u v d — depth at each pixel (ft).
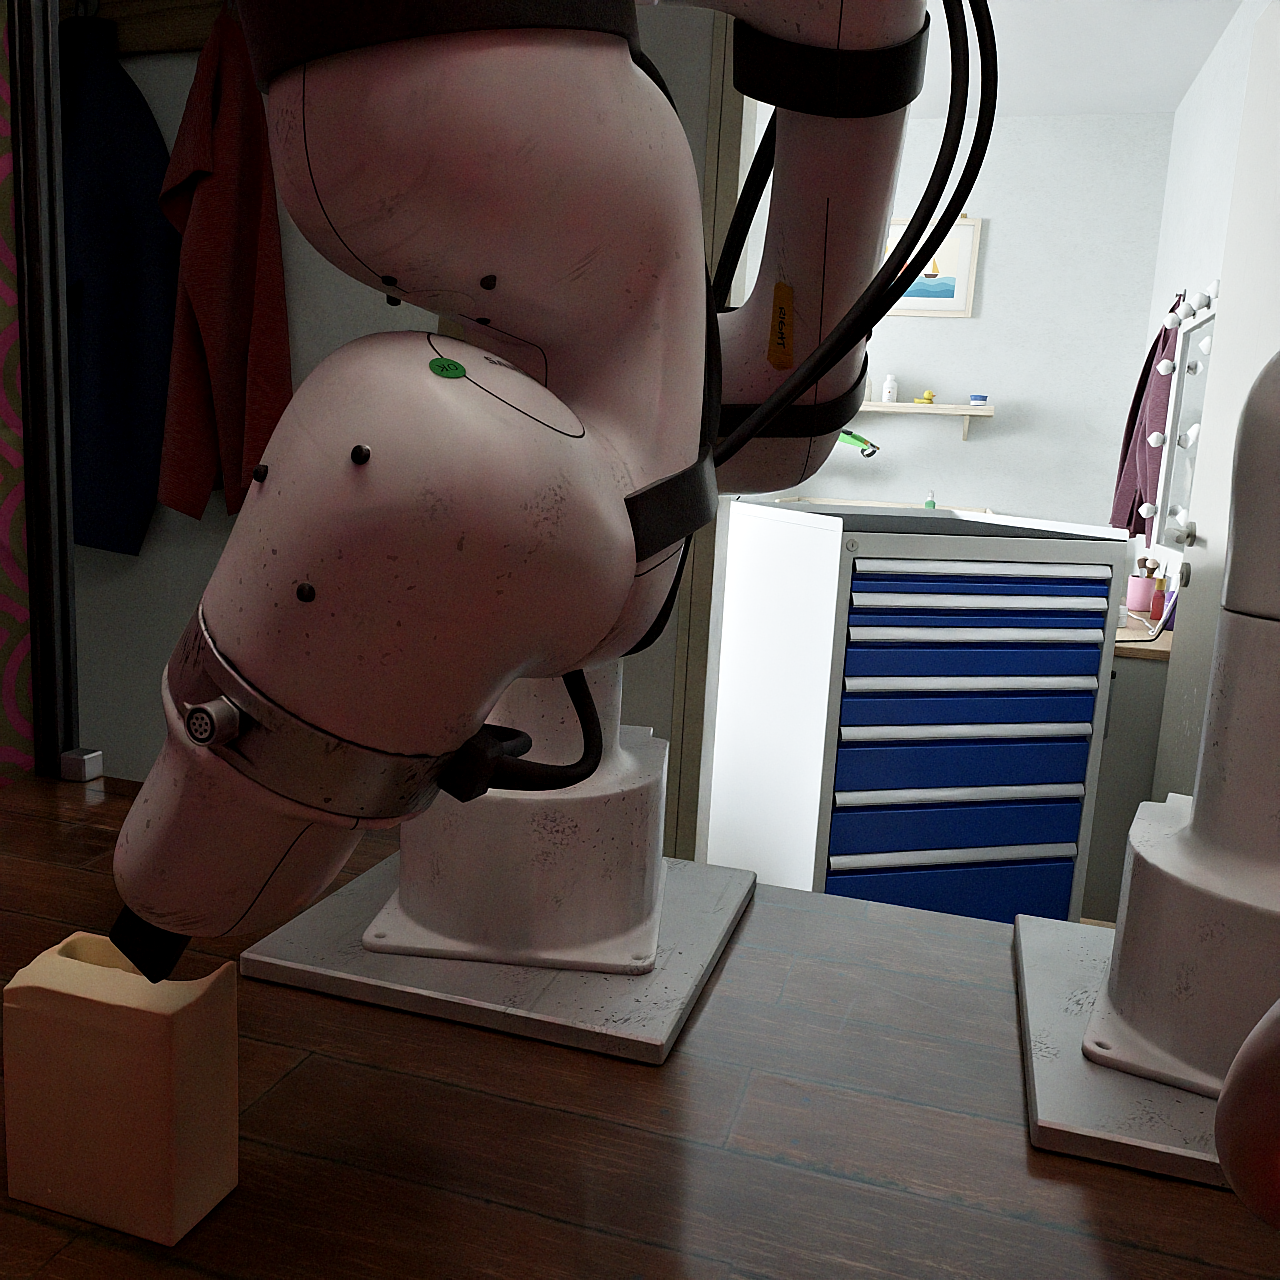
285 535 0.790
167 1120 1.011
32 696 2.364
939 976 1.672
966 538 6.308
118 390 5.613
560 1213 1.107
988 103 1.062
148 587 6.003
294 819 0.866
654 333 0.971
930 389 14.736
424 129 0.759
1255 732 1.325
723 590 5.360
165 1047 1.002
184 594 5.944
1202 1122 1.260
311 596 0.781
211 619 0.840
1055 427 14.374
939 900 6.688
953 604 6.343
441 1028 1.446
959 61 1.051
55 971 1.066
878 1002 1.580
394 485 0.753
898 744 6.453
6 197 2.181
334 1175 1.146
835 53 1.165
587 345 0.997
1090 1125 1.242
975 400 14.268
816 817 6.374
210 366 5.272
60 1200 1.065
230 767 0.836
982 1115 1.316
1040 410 14.395
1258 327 6.364
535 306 0.919
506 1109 1.277
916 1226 1.116
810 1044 1.456
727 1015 1.520
